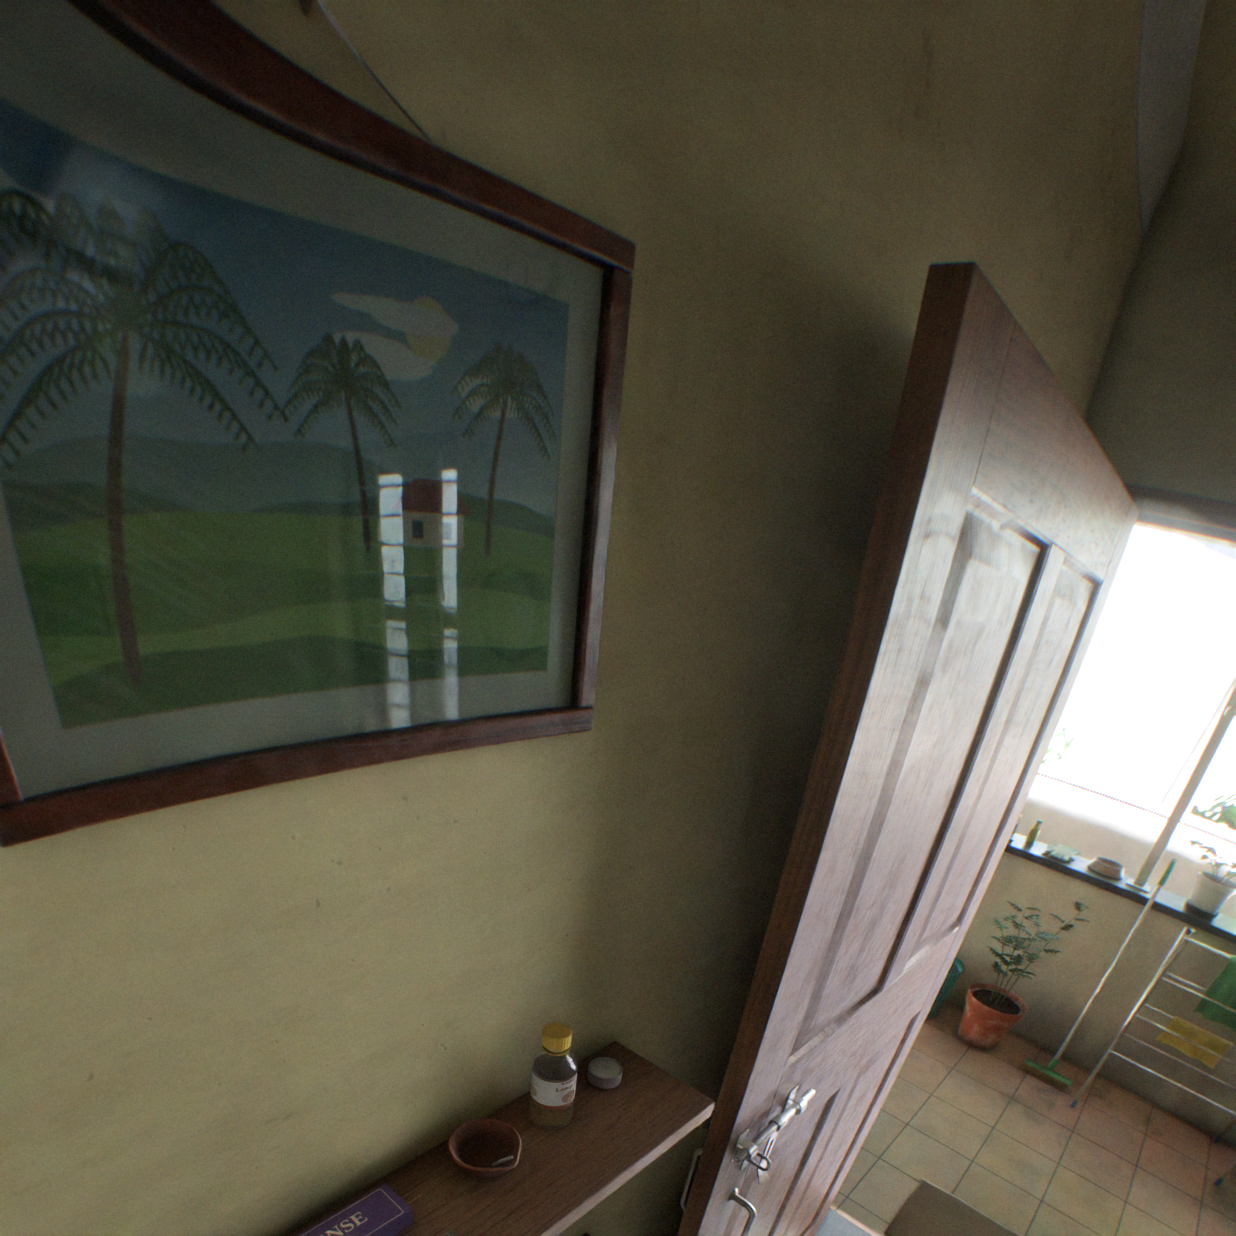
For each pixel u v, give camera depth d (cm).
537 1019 67.3
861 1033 116.6
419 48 20.6
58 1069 35.5
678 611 51.7
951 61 37.4
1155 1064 298.8
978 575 58.5
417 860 46.7
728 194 32.9
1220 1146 285.5
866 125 35.7
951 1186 253.4
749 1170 106.4
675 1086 75.3
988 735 85.6
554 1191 62.3
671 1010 88.2
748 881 85.4
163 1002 38.3
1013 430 48.3
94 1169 40.1
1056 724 115.5
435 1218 58.8
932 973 140.3
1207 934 261.5
